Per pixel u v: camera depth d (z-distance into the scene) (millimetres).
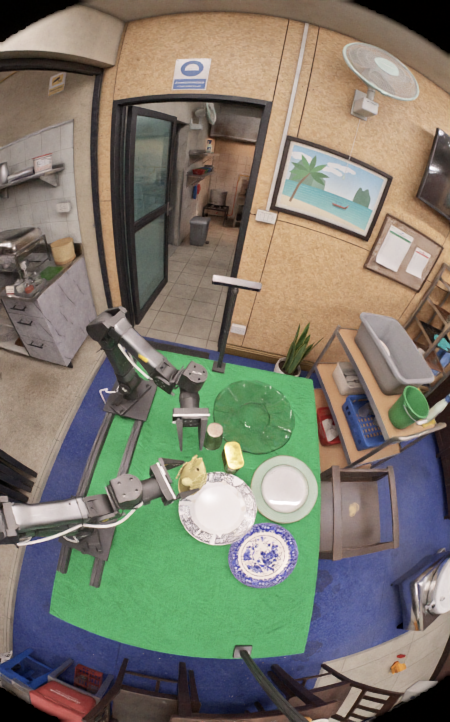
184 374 641
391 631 646
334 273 1499
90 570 536
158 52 466
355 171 936
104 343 697
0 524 284
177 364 1149
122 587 522
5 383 1715
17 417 1550
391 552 1175
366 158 853
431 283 1301
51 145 926
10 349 1829
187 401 681
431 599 575
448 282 1232
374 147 779
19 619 523
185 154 2536
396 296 1487
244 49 447
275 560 642
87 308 1970
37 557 936
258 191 1190
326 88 573
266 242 1440
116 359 758
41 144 899
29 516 318
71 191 1242
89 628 375
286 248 1444
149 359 675
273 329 1987
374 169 875
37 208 1325
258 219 1300
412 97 300
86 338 2194
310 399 1114
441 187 703
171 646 390
